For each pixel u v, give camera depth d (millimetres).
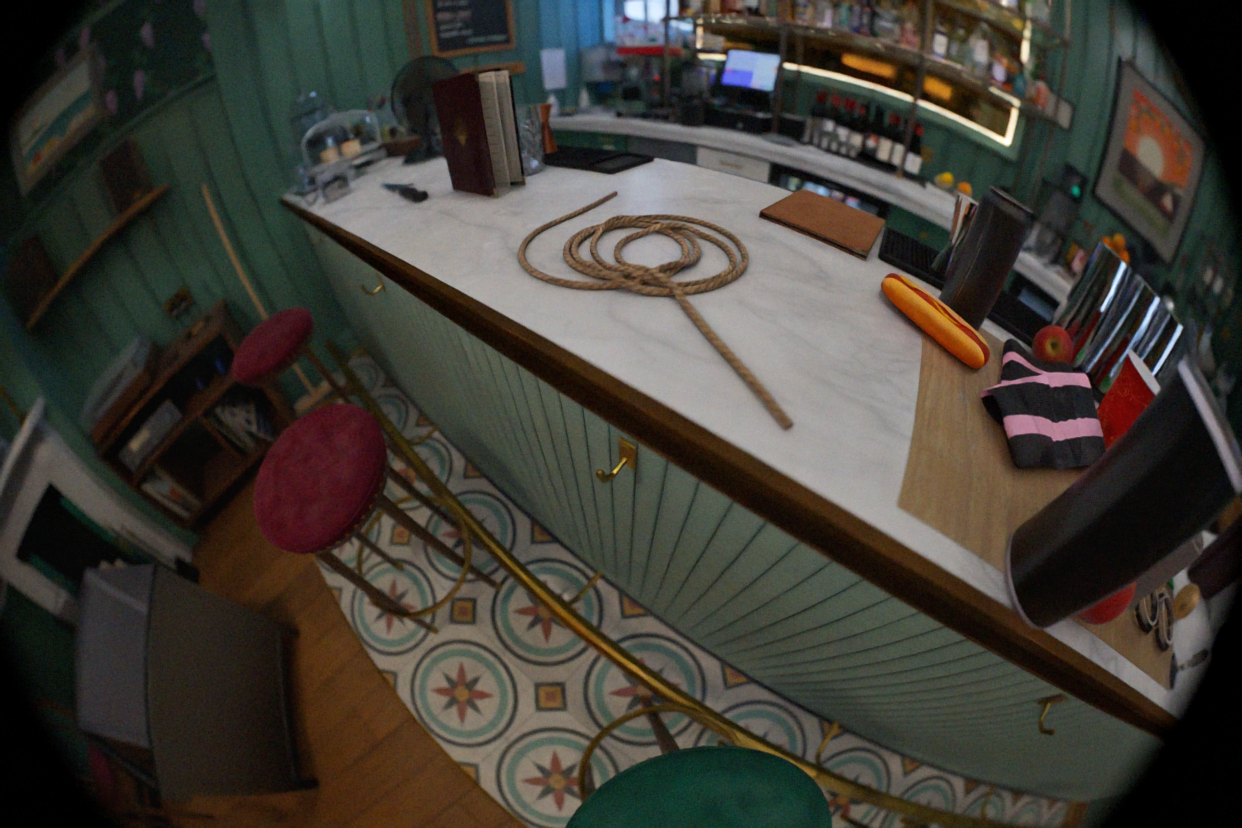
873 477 204
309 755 596
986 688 213
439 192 642
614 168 622
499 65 1652
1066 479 165
